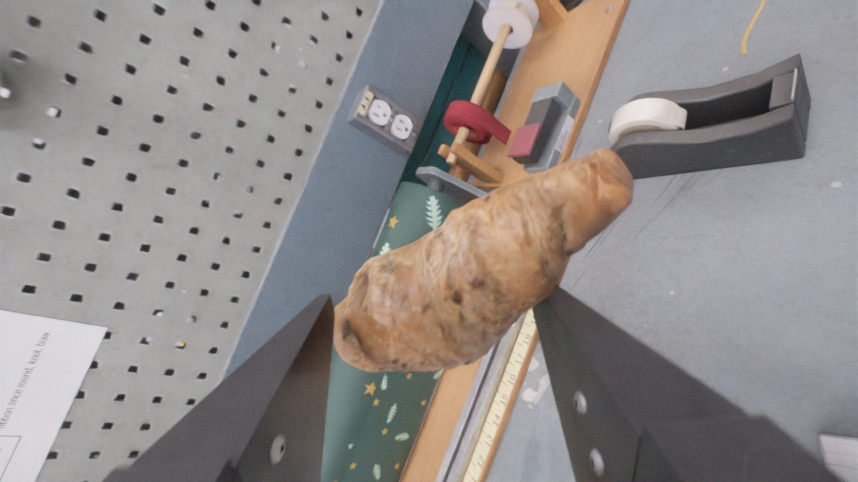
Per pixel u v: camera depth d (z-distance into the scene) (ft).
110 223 1.216
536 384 1.193
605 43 1.448
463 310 0.340
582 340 0.310
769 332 0.771
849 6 0.862
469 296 0.327
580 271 1.211
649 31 1.338
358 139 1.638
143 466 0.219
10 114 1.050
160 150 1.255
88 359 1.243
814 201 0.788
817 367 0.697
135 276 1.521
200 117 1.302
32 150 1.087
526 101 1.758
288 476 0.291
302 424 0.328
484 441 1.238
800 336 0.731
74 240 1.174
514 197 0.298
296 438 0.313
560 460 1.038
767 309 0.787
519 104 1.799
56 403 1.217
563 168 0.294
